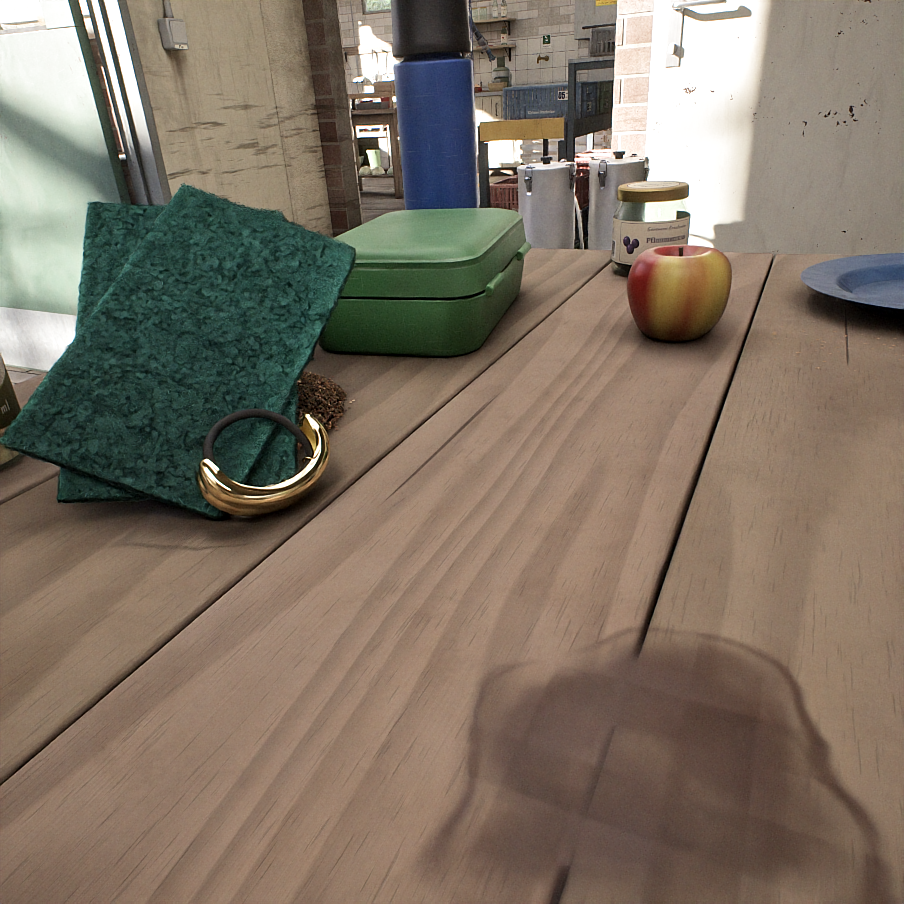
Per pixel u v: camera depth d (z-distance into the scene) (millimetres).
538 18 8370
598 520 313
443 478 355
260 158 2659
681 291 485
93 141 2264
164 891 177
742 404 415
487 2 8526
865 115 2023
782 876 172
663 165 2247
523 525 312
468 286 490
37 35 2189
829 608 254
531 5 8347
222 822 192
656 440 379
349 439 403
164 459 335
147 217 402
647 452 367
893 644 237
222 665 245
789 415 398
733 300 606
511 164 8464
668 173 2252
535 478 349
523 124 3398
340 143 2950
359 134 9122
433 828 187
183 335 364
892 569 272
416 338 513
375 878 176
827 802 188
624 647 242
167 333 364
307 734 216
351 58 9468
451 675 234
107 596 285
